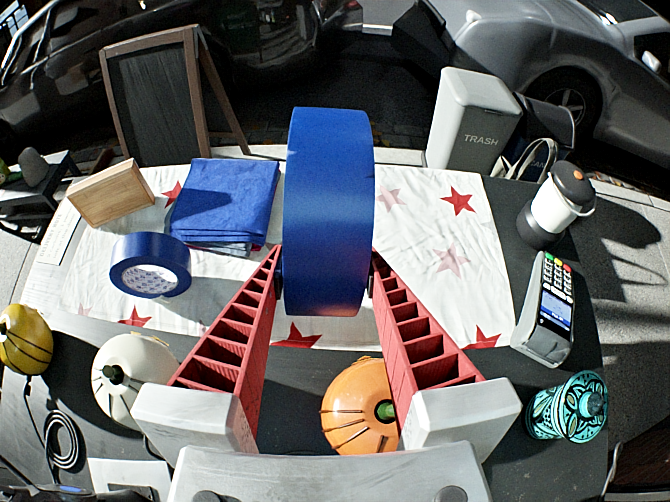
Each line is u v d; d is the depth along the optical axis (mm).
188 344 384
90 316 393
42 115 1750
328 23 1695
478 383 67
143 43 887
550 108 1126
